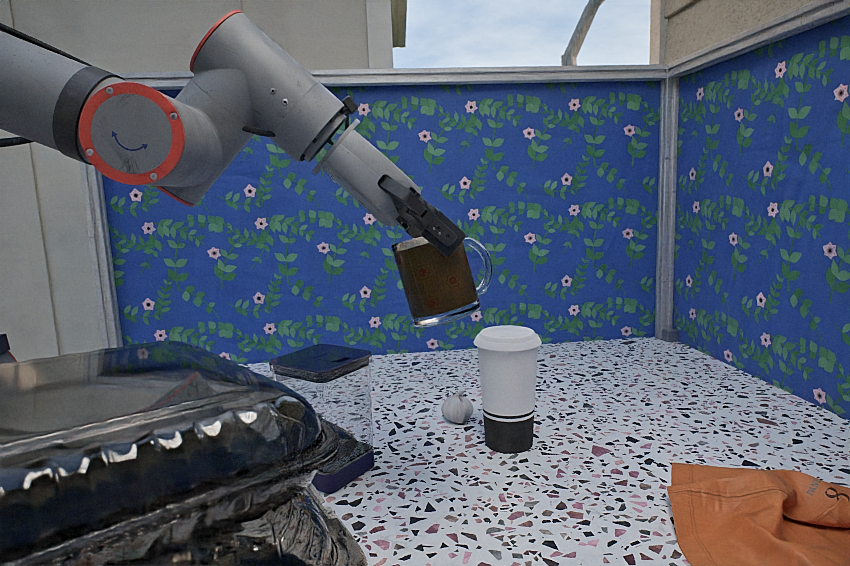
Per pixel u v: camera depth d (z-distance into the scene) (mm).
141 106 451
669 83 1292
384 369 1229
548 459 793
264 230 1270
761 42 992
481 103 1281
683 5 1438
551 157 1317
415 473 767
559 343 1382
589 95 1305
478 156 1298
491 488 721
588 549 593
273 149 1247
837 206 882
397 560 587
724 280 1171
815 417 898
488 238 1329
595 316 1387
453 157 1292
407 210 597
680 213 1319
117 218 1233
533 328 1374
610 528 627
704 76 1200
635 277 1383
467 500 695
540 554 587
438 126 1278
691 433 858
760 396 994
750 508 620
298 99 567
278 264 1285
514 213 1327
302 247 1285
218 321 1289
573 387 1074
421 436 883
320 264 1295
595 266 1368
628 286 1384
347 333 1325
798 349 979
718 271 1189
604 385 1079
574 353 1294
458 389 1087
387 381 1150
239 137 583
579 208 1342
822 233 914
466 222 1318
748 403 965
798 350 979
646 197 1356
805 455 776
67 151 471
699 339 1271
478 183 1307
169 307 1272
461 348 1361
